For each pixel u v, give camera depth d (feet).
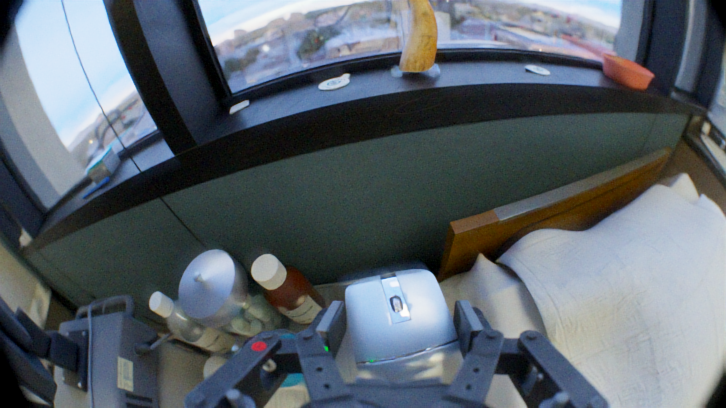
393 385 0.215
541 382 0.178
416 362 0.336
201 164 0.948
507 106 0.965
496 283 0.850
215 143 0.892
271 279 0.875
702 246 0.313
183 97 0.775
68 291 2.051
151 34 0.513
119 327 0.633
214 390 0.171
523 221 1.051
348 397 0.173
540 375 0.184
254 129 0.890
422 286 0.465
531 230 1.154
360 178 1.187
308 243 1.513
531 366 0.234
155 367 0.729
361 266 1.825
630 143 1.278
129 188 0.926
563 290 0.664
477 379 0.184
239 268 0.911
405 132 1.032
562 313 0.622
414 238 1.648
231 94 1.129
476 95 0.915
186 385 0.912
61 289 2.000
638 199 0.943
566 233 0.925
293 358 0.291
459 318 0.383
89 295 2.088
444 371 0.330
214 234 1.327
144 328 0.803
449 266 1.210
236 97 1.121
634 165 1.024
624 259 0.577
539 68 1.010
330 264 1.740
